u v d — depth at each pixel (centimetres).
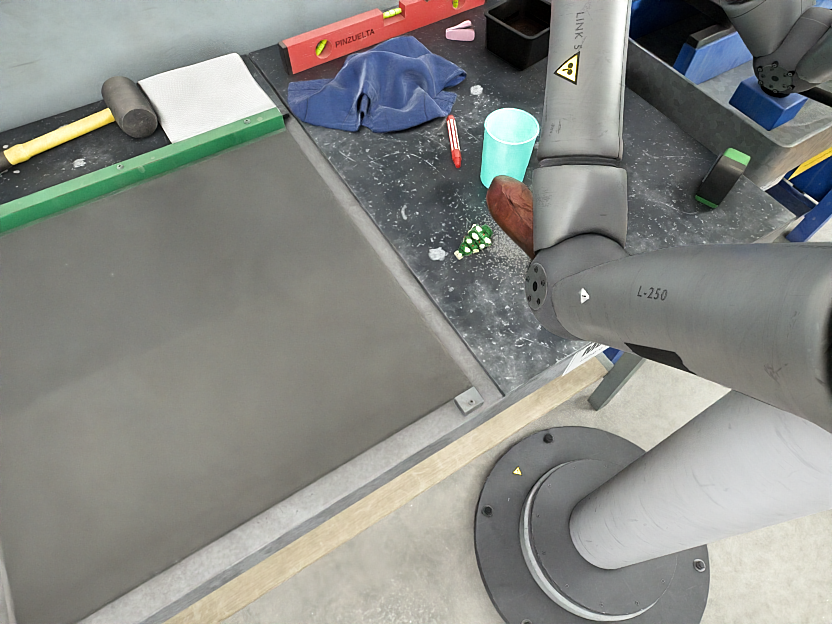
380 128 84.6
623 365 121.2
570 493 116.9
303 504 55.3
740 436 54.4
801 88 63.1
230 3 88.5
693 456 63.4
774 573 121.7
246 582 102.7
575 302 38.9
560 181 42.8
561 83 43.0
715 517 64.3
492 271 70.4
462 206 76.6
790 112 77.3
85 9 78.2
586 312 37.8
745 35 62.3
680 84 86.4
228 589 102.0
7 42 76.1
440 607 117.2
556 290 41.3
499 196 70.9
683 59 91.4
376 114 85.9
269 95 89.4
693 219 75.8
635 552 89.6
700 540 73.0
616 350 138.3
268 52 96.0
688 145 84.2
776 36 60.1
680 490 67.3
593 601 105.7
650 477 74.8
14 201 73.0
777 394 23.8
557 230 43.1
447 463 115.5
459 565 121.7
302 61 91.8
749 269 25.4
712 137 85.7
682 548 79.7
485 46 97.9
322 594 118.2
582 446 132.1
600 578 108.0
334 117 85.6
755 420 52.0
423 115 83.9
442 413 60.8
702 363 28.0
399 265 72.0
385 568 121.2
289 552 105.6
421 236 73.5
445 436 60.3
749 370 24.7
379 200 77.0
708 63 94.0
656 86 90.5
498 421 120.8
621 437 133.5
